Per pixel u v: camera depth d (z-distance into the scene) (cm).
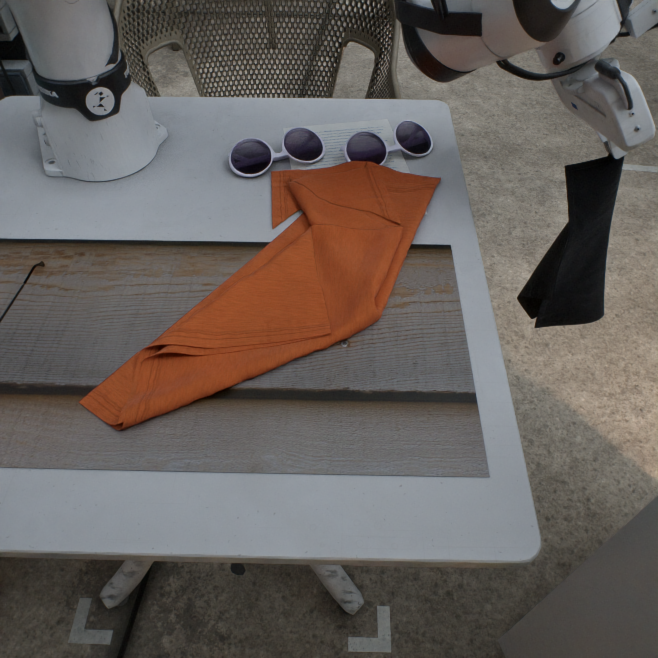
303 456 54.8
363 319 63.0
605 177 74.2
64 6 64.9
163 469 53.9
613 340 157.9
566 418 142.4
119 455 54.8
